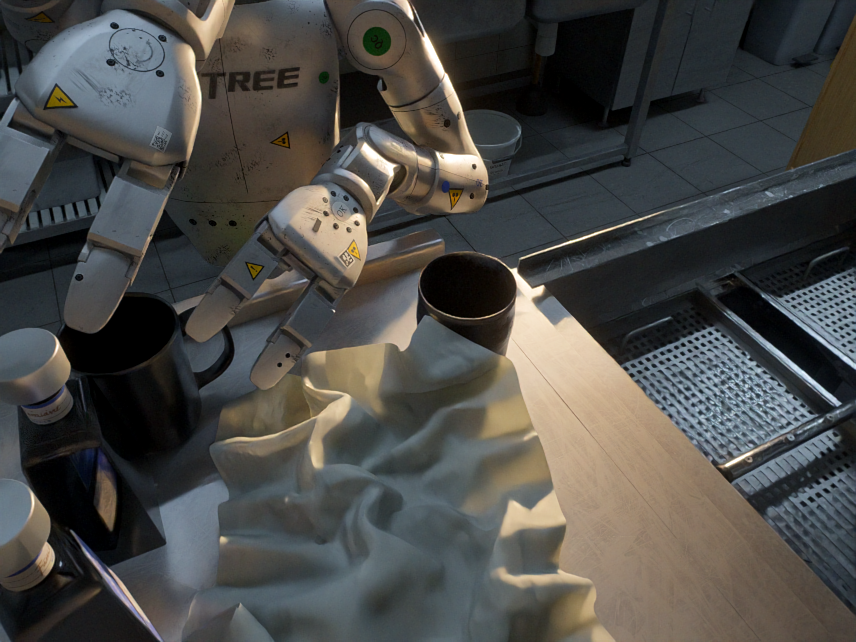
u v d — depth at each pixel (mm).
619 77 2509
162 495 507
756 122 2773
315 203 528
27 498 304
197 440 544
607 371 630
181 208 694
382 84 683
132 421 495
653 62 2219
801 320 825
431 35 1815
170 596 453
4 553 290
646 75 2259
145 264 2050
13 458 528
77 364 499
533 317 654
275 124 622
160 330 532
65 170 1882
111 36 355
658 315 845
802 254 938
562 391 588
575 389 590
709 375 776
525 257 694
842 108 2015
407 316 651
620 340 813
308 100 620
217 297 476
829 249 949
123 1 368
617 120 2761
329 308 516
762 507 655
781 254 917
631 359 791
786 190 823
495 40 2709
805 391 756
